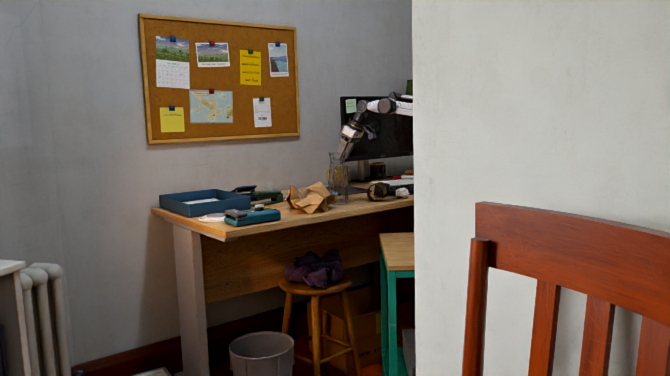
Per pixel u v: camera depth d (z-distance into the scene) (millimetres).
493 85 935
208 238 2227
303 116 2680
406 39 3063
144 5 2165
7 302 1420
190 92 2298
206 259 2230
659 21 723
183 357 2227
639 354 651
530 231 797
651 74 738
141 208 2229
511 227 825
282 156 2625
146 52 2172
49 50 1973
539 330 798
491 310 988
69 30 2008
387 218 2844
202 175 2380
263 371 1923
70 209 2063
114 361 2201
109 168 2138
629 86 762
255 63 2475
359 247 2741
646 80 744
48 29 1965
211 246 2239
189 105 2301
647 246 633
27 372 1444
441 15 1006
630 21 752
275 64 2539
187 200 2292
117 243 2182
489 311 992
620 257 671
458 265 1038
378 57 2947
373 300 2760
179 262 2151
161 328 2326
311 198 1972
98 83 2085
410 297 2785
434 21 1021
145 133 2212
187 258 2082
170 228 2312
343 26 2783
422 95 1063
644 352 645
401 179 2897
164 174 2275
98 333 2167
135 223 2219
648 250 632
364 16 2862
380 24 2935
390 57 3001
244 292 2354
